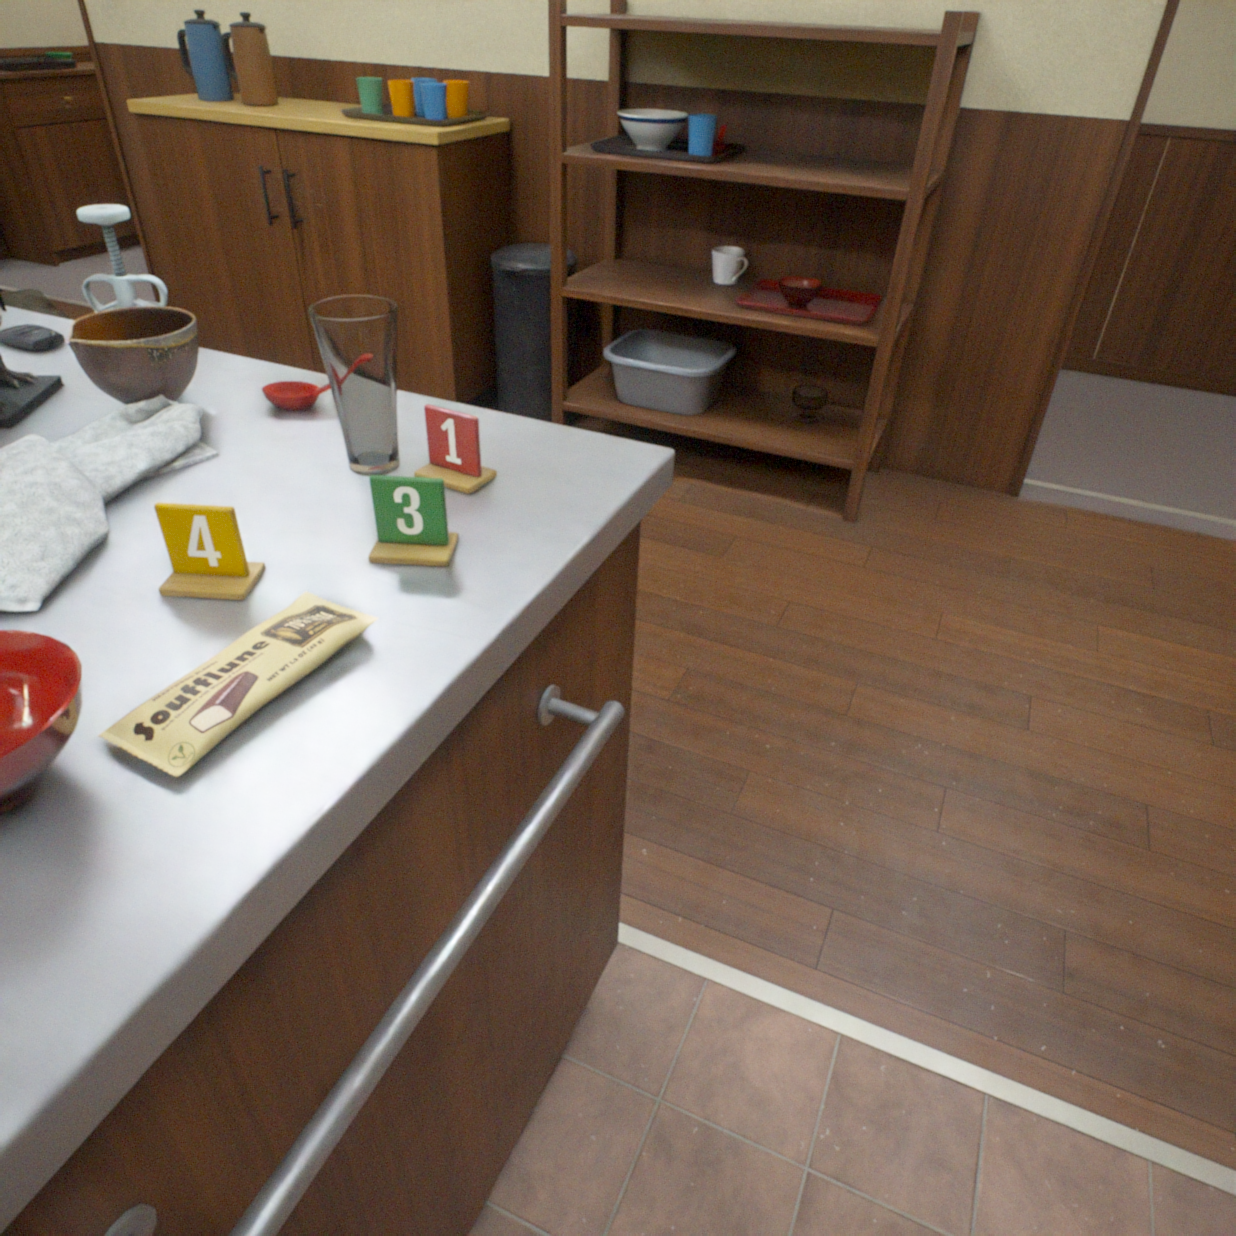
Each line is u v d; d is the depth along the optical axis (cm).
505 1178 109.1
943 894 146.3
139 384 80.7
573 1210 106.5
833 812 160.3
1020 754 174.5
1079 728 181.5
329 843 46.8
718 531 243.5
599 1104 116.7
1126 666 199.3
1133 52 204.6
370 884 56.0
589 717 74.1
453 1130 82.2
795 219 252.9
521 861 61.8
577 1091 118.0
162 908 40.7
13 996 37.0
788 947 137.1
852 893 145.8
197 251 298.2
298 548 67.0
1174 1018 129.6
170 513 59.4
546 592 64.7
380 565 65.5
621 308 288.4
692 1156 111.9
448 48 268.1
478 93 271.4
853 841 154.9
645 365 255.8
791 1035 125.4
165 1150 44.0
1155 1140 115.1
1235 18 290.4
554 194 236.3
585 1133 113.7
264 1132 52.1
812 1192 109.0
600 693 88.8
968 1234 105.8
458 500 74.2
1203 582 230.2
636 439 292.1
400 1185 73.7
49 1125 34.0
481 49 264.3
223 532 60.1
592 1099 117.2
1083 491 271.0
